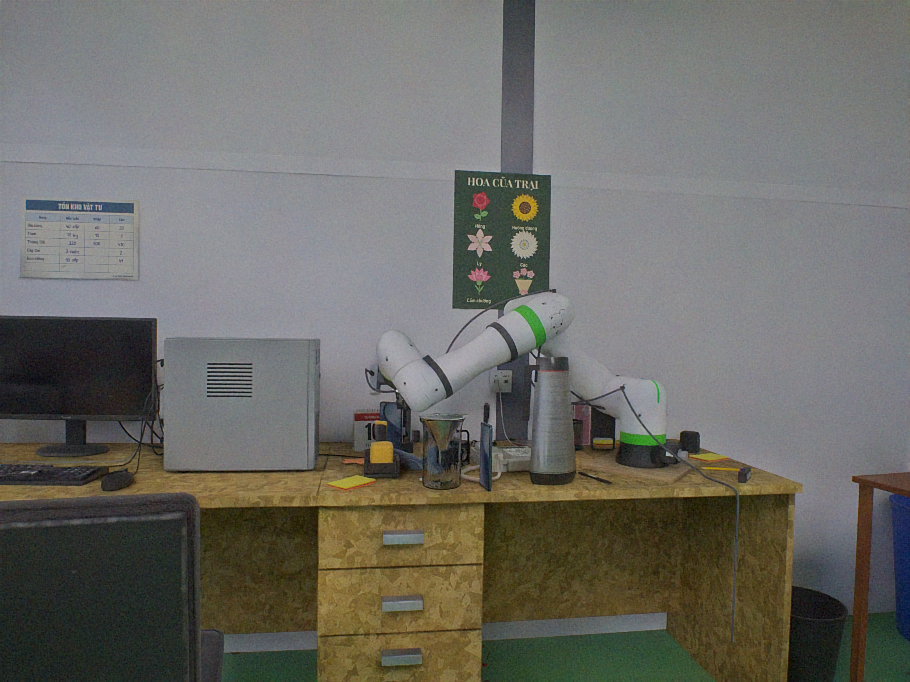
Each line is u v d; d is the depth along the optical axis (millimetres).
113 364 1864
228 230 2107
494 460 1729
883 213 2465
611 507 2208
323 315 2158
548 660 2127
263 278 2127
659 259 2330
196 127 2085
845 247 2443
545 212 2256
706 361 2365
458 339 2227
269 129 2120
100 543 872
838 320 2444
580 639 2277
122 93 2049
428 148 2199
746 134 2372
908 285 2488
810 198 2410
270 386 1683
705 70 2343
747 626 1844
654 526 2233
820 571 2455
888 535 2498
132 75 2052
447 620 1551
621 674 2042
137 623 900
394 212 2186
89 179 2040
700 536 2122
